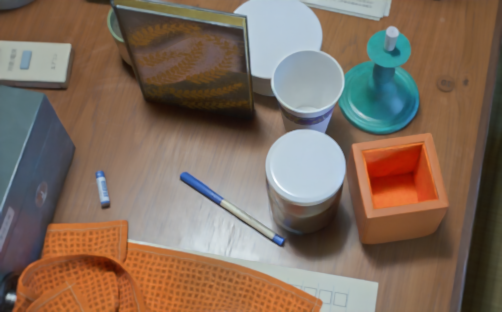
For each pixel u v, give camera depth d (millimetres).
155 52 908
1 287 852
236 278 929
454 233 946
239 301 915
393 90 982
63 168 975
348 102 1009
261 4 1001
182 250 948
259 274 930
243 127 1010
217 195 965
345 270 932
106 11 1086
